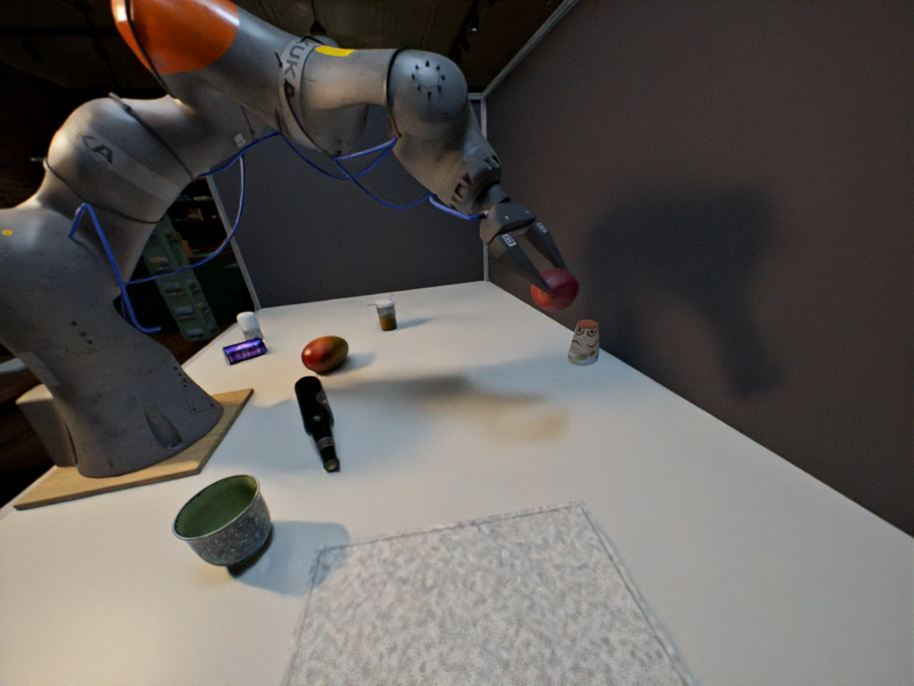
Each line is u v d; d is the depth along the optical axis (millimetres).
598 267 839
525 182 1156
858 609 308
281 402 742
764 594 326
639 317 727
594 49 724
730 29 460
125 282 520
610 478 476
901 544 359
